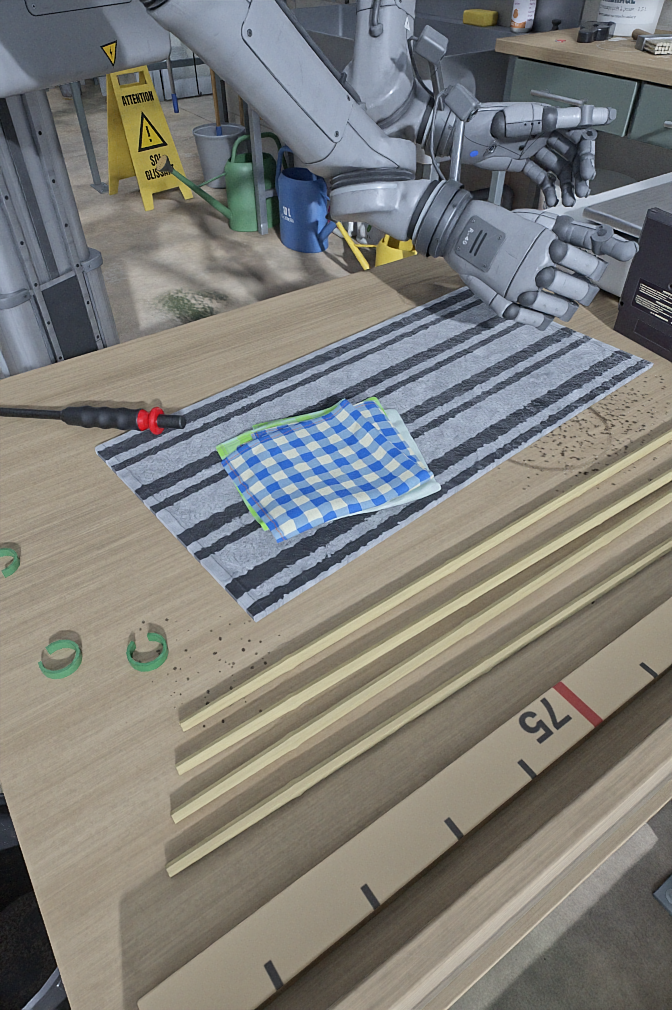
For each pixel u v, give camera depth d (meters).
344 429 0.526
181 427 0.532
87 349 1.067
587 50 1.617
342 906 0.284
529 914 0.860
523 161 0.708
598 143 2.158
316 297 0.741
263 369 0.629
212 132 3.627
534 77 1.719
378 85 0.645
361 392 0.591
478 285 0.568
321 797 0.330
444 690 0.366
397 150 0.547
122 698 0.371
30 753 0.348
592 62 1.573
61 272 0.980
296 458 0.502
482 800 0.317
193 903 0.296
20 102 0.838
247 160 3.107
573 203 0.679
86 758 0.346
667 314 0.619
